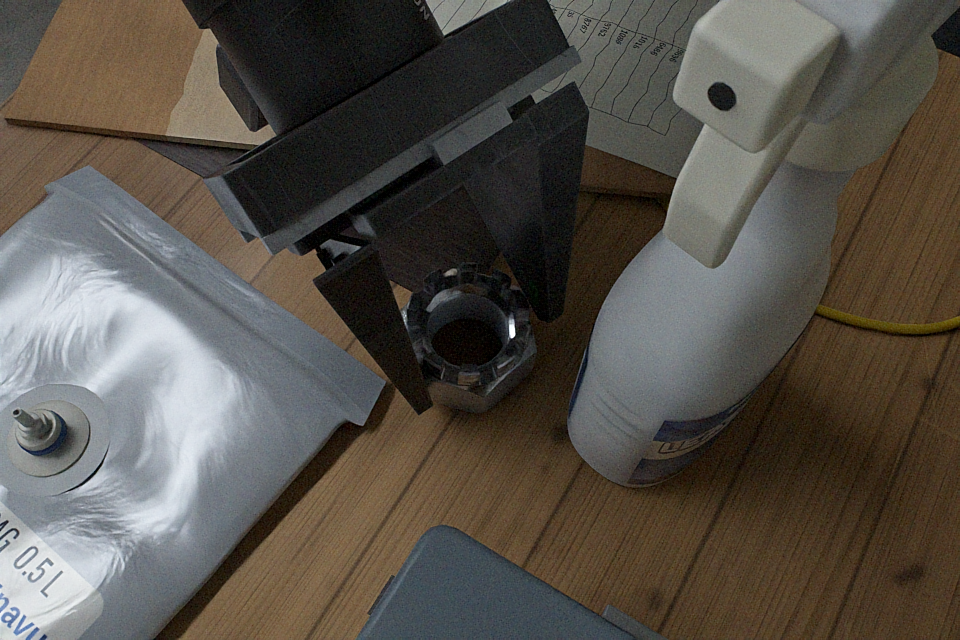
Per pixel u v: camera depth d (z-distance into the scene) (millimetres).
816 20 115
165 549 295
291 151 215
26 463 307
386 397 329
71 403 319
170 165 375
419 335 302
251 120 318
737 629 293
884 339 342
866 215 368
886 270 356
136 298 333
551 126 239
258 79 230
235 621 292
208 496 300
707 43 115
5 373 324
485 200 300
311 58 221
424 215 364
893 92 162
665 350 231
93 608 282
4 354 326
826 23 115
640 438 266
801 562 303
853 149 170
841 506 312
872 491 315
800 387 333
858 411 329
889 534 308
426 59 223
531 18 232
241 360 323
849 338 342
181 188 370
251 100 294
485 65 229
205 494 300
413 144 226
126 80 388
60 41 399
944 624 295
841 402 330
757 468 318
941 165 381
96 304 332
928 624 295
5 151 377
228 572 299
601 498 313
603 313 251
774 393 332
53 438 303
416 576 223
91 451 312
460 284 322
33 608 282
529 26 232
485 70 229
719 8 116
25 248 342
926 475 318
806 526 309
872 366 337
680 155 369
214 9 220
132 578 288
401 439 321
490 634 217
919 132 389
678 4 406
